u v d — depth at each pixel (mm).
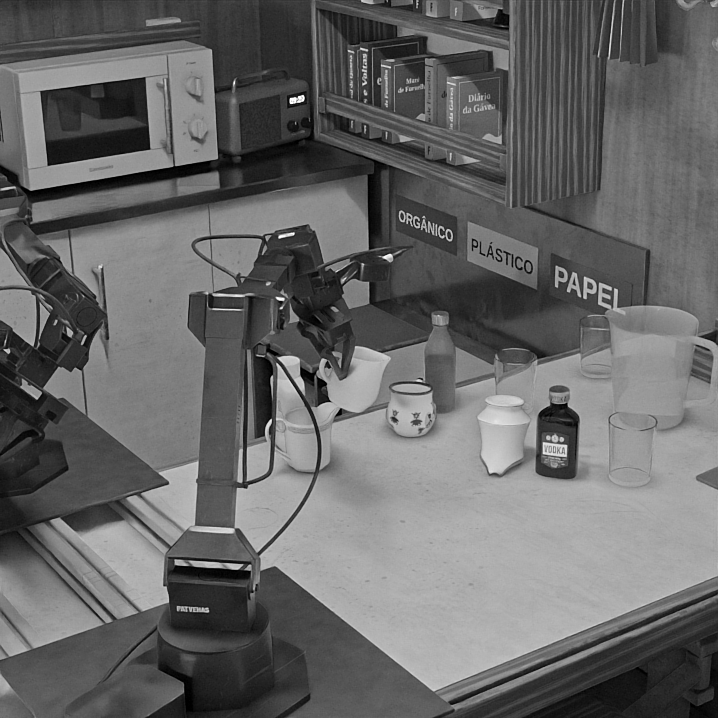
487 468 2222
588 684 1798
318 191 3384
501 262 3131
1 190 1947
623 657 1819
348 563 1980
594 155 2796
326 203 3406
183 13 3685
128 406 3282
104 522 2101
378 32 3254
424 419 2330
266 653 1597
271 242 1884
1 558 2010
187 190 3197
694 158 2606
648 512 2099
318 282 1940
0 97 3191
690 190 2631
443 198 3261
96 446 2230
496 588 1913
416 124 2937
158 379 3303
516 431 2210
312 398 3240
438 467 2247
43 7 3482
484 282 3200
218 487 1590
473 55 2977
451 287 3311
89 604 1887
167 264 3225
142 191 3196
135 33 3322
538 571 1951
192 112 3316
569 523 2073
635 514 2095
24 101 3092
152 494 2091
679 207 2664
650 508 2111
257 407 3414
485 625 1831
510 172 2700
